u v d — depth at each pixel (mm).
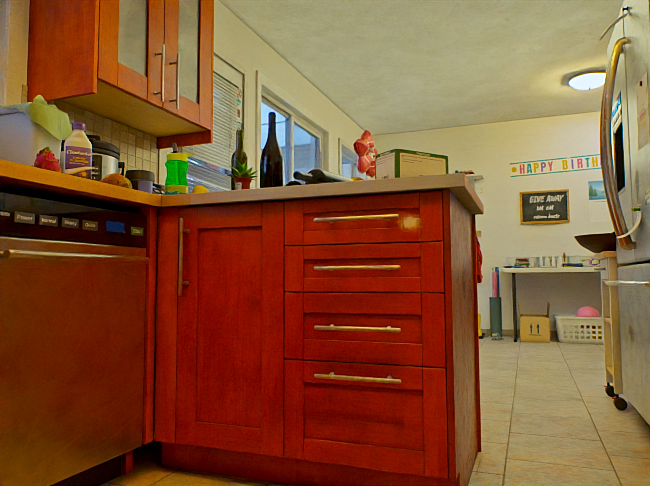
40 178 1311
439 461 1381
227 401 1633
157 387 1727
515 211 5832
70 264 1437
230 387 1633
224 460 1707
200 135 2621
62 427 1396
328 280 1530
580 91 4991
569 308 5569
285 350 1565
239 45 3566
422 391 1416
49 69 1982
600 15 3548
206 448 1735
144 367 1706
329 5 3402
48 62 1986
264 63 3906
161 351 1731
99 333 1526
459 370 1497
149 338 1716
